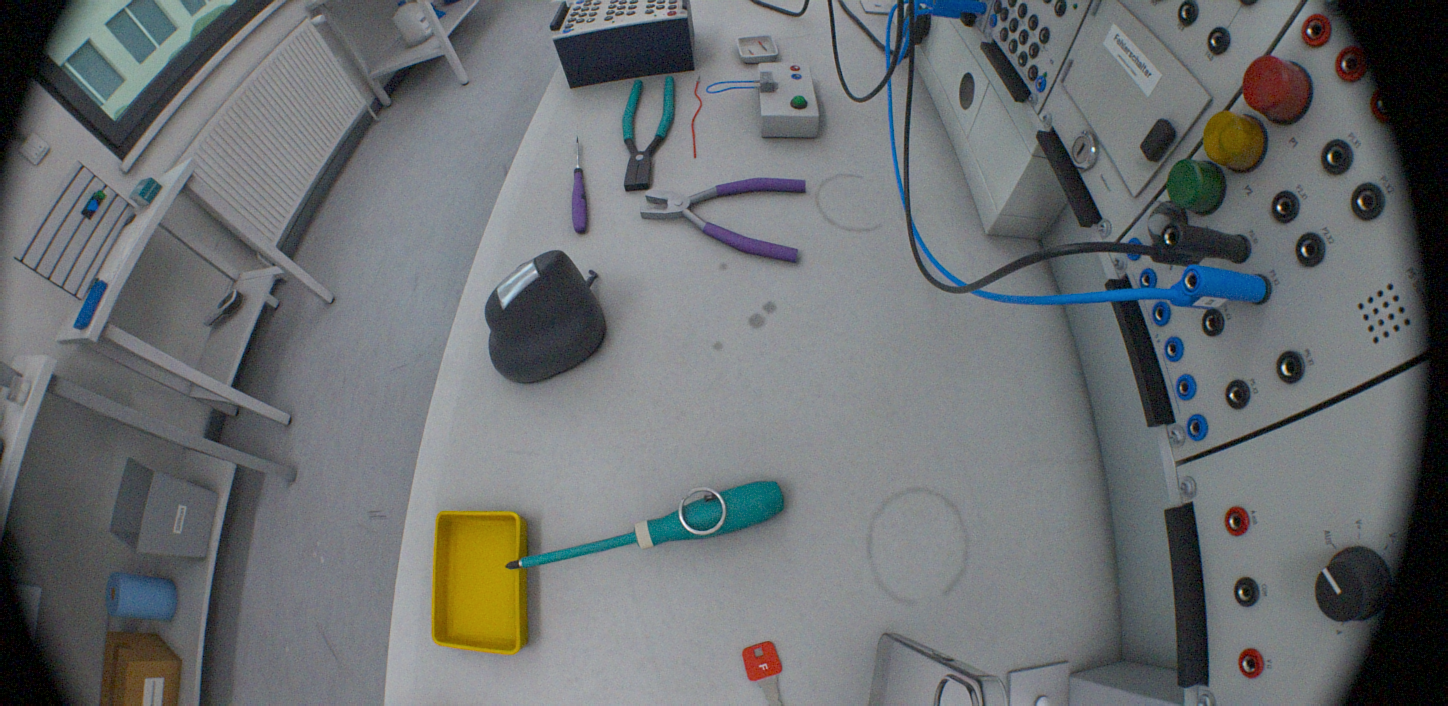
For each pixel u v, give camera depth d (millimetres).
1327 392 70
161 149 955
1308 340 78
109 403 582
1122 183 173
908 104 272
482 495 321
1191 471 132
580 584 288
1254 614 85
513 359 330
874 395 324
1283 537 81
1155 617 193
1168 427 148
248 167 1304
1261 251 96
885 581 269
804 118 420
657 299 377
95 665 587
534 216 437
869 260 373
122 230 758
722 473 312
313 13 1515
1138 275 169
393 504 1140
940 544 274
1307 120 65
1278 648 70
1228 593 100
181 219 1102
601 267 398
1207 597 110
